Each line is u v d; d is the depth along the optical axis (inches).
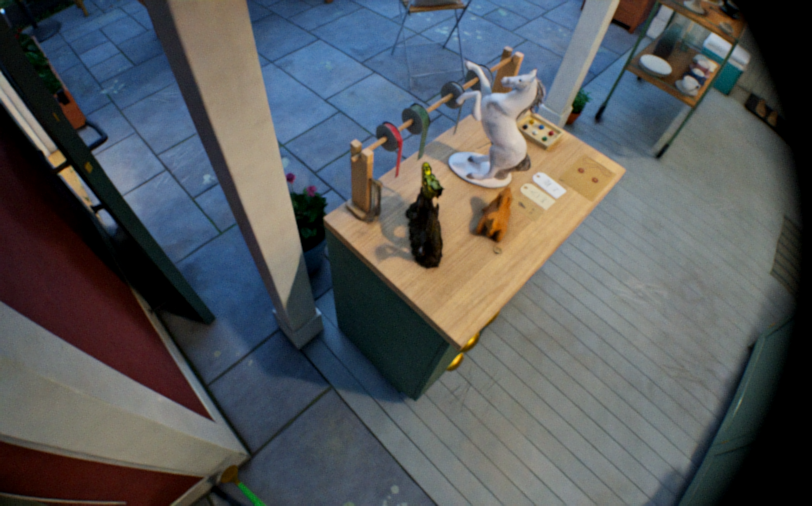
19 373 16.61
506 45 115.39
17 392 17.17
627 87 104.40
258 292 71.95
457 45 115.27
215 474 49.77
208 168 89.36
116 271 63.30
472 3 130.56
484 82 36.48
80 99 106.46
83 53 120.86
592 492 52.62
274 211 37.87
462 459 56.19
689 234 76.81
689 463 53.32
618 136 93.11
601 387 60.96
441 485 54.37
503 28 121.40
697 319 66.47
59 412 20.29
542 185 43.45
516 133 37.95
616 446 55.89
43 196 46.56
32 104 28.73
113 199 40.01
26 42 95.61
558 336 66.04
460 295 36.37
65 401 20.11
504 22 123.25
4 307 18.36
